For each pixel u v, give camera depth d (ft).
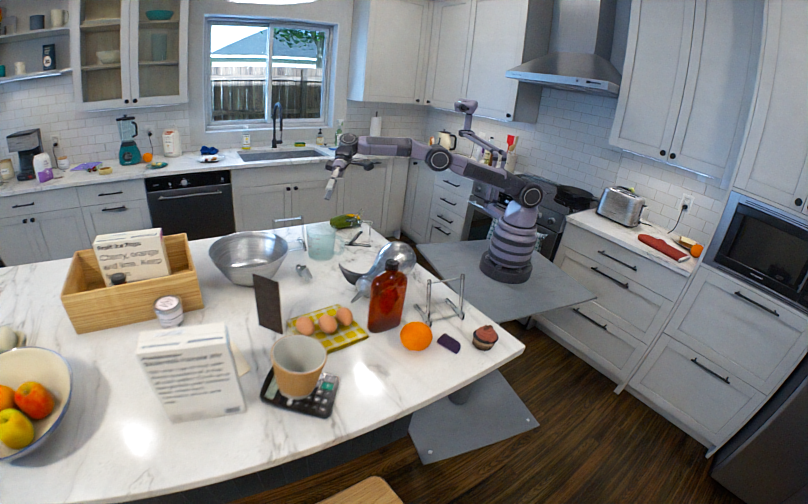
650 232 5.376
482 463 4.019
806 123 2.213
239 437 1.686
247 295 3.051
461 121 10.619
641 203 5.305
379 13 8.576
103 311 2.252
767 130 2.728
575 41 6.007
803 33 1.913
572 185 7.601
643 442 3.958
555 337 6.641
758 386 2.811
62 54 5.867
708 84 3.844
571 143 7.438
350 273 3.161
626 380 4.920
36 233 5.610
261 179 8.010
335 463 3.887
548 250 6.195
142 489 1.223
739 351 3.190
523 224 3.661
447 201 8.726
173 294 2.574
